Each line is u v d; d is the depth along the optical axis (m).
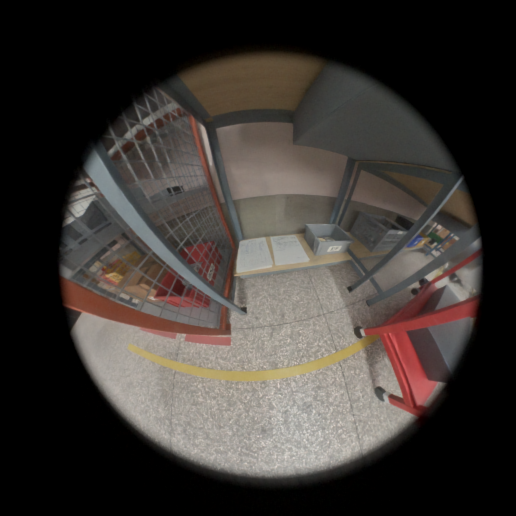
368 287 0.556
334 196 0.584
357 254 0.562
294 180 0.497
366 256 0.556
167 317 0.373
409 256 0.738
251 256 0.568
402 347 0.147
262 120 0.197
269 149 0.346
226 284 0.554
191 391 0.210
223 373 0.300
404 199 0.499
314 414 0.161
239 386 0.265
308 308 0.523
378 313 0.416
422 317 0.097
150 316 0.106
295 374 0.299
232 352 0.376
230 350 0.383
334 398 0.193
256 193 0.544
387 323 0.234
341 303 0.514
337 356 0.324
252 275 0.530
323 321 0.460
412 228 0.169
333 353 0.339
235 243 0.842
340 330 0.410
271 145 0.329
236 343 0.409
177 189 0.269
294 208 0.654
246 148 0.328
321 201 0.615
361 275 0.473
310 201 0.615
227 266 0.645
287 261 0.535
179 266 0.145
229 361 0.344
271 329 0.460
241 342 0.414
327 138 0.161
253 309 0.540
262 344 0.408
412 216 0.659
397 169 0.160
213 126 0.182
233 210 0.538
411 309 0.220
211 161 0.341
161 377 0.211
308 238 0.627
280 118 0.194
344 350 0.335
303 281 0.652
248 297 0.594
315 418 0.148
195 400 0.185
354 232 0.758
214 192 0.426
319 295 0.571
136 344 0.281
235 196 0.536
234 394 0.237
